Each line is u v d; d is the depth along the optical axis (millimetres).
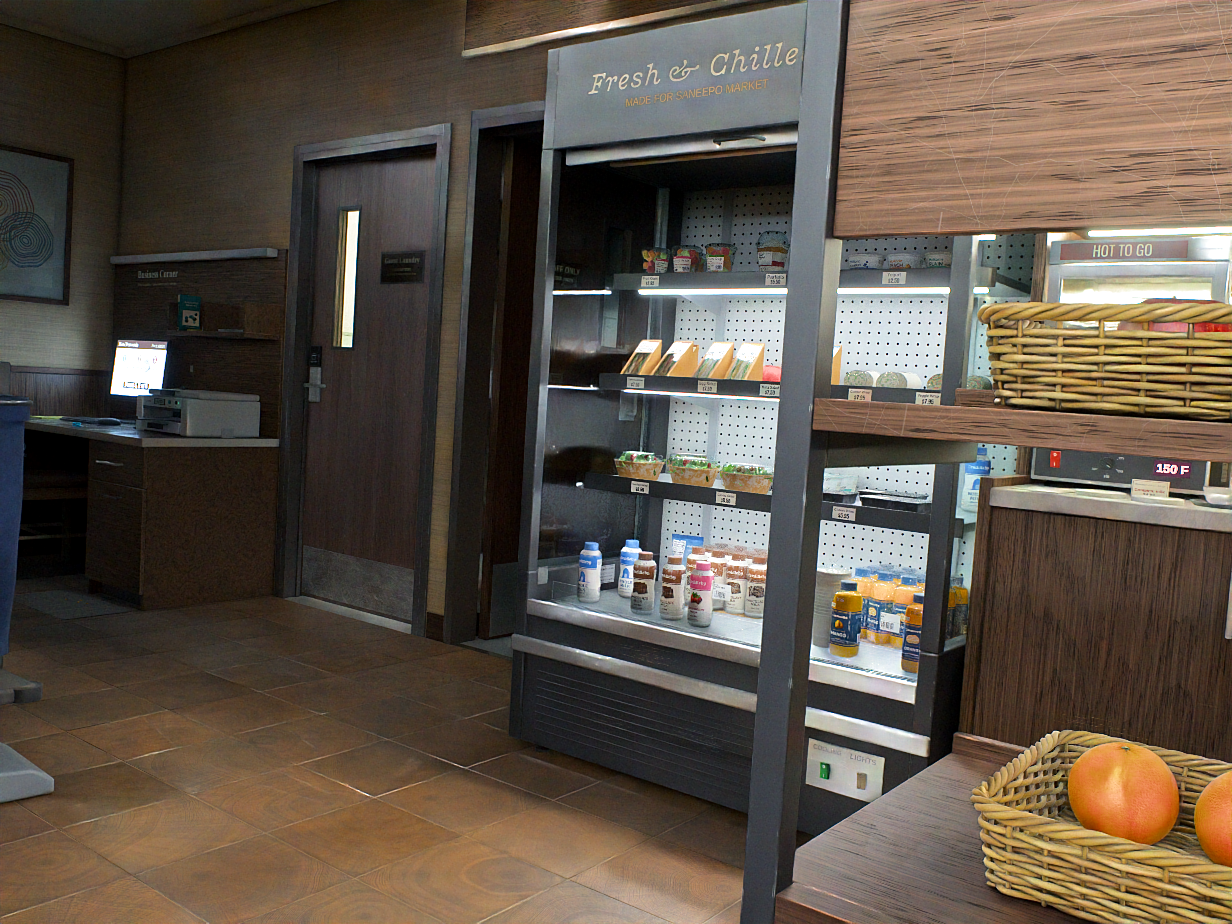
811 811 2564
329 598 4965
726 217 3426
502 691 3753
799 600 686
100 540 4772
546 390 3083
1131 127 569
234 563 4927
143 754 2916
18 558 5606
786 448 688
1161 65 559
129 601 4758
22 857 2263
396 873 2314
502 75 4170
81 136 5728
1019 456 2604
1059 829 673
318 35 4854
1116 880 658
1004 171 610
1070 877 680
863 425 656
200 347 5430
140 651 3958
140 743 2999
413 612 4498
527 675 3110
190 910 2093
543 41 4004
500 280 4377
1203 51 547
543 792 2837
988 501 2401
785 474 688
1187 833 822
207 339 5391
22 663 3698
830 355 689
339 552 4919
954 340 2332
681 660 2785
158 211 5688
